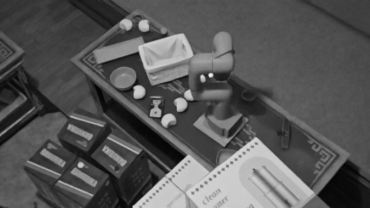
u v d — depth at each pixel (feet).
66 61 10.706
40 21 11.377
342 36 8.883
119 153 7.737
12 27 11.308
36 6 11.643
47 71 10.577
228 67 6.002
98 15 10.773
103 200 7.828
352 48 8.723
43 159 7.764
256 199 4.571
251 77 8.473
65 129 8.044
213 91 6.551
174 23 9.214
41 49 10.918
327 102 8.132
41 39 11.077
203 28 9.112
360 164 7.529
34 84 10.402
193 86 6.339
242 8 9.347
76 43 10.973
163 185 5.690
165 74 7.638
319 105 8.107
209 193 4.623
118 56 8.129
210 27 9.118
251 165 4.760
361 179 7.643
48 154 7.813
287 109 8.097
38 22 11.362
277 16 9.204
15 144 9.598
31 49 10.929
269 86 8.355
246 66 8.603
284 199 4.559
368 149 7.642
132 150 7.732
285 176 4.685
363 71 8.445
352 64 8.533
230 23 9.154
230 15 9.263
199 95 6.543
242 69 8.572
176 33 9.083
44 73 10.551
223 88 6.552
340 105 8.091
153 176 9.145
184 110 7.480
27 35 11.158
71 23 11.306
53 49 10.904
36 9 11.590
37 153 7.827
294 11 9.257
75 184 7.519
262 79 8.439
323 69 8.500
